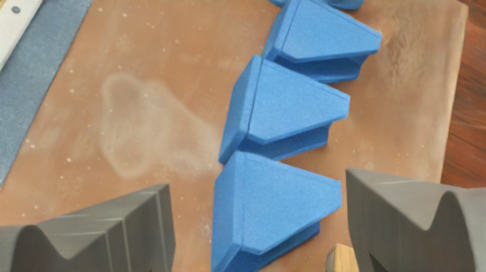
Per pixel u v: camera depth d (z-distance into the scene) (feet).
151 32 2.455
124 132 2.269
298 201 2.252
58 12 2.331
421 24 2.955
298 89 2.425
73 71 2.285
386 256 0.501
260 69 2.401
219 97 2.453
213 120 2.408
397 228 0.469
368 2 2.895
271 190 2.232
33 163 2.116
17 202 2.052
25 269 0.359
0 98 2.138
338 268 2.285
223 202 2.226
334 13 2.626
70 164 2.159
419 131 2.720
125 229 0.491
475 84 7.277
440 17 3.014
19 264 0.354
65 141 2.182
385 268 0.507
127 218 0.495
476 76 7.328
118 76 2.339
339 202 2.307
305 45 2.512
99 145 2.219
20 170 2.092
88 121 2.237
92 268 0.438
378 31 2.850
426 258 0.421
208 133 2.381
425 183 0.525
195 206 2.260
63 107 2.223
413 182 0.531
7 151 2.083
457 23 3.038
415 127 2.721
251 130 2.292
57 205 2.094
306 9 2.581
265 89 2.375
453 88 2.875
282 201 2.231
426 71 2.858
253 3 2.673
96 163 2.192
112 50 2.370
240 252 2.234
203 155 2.342
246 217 2.164
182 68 2.444
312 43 2.528
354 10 2.848
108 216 0.495
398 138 2.669
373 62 2.774
